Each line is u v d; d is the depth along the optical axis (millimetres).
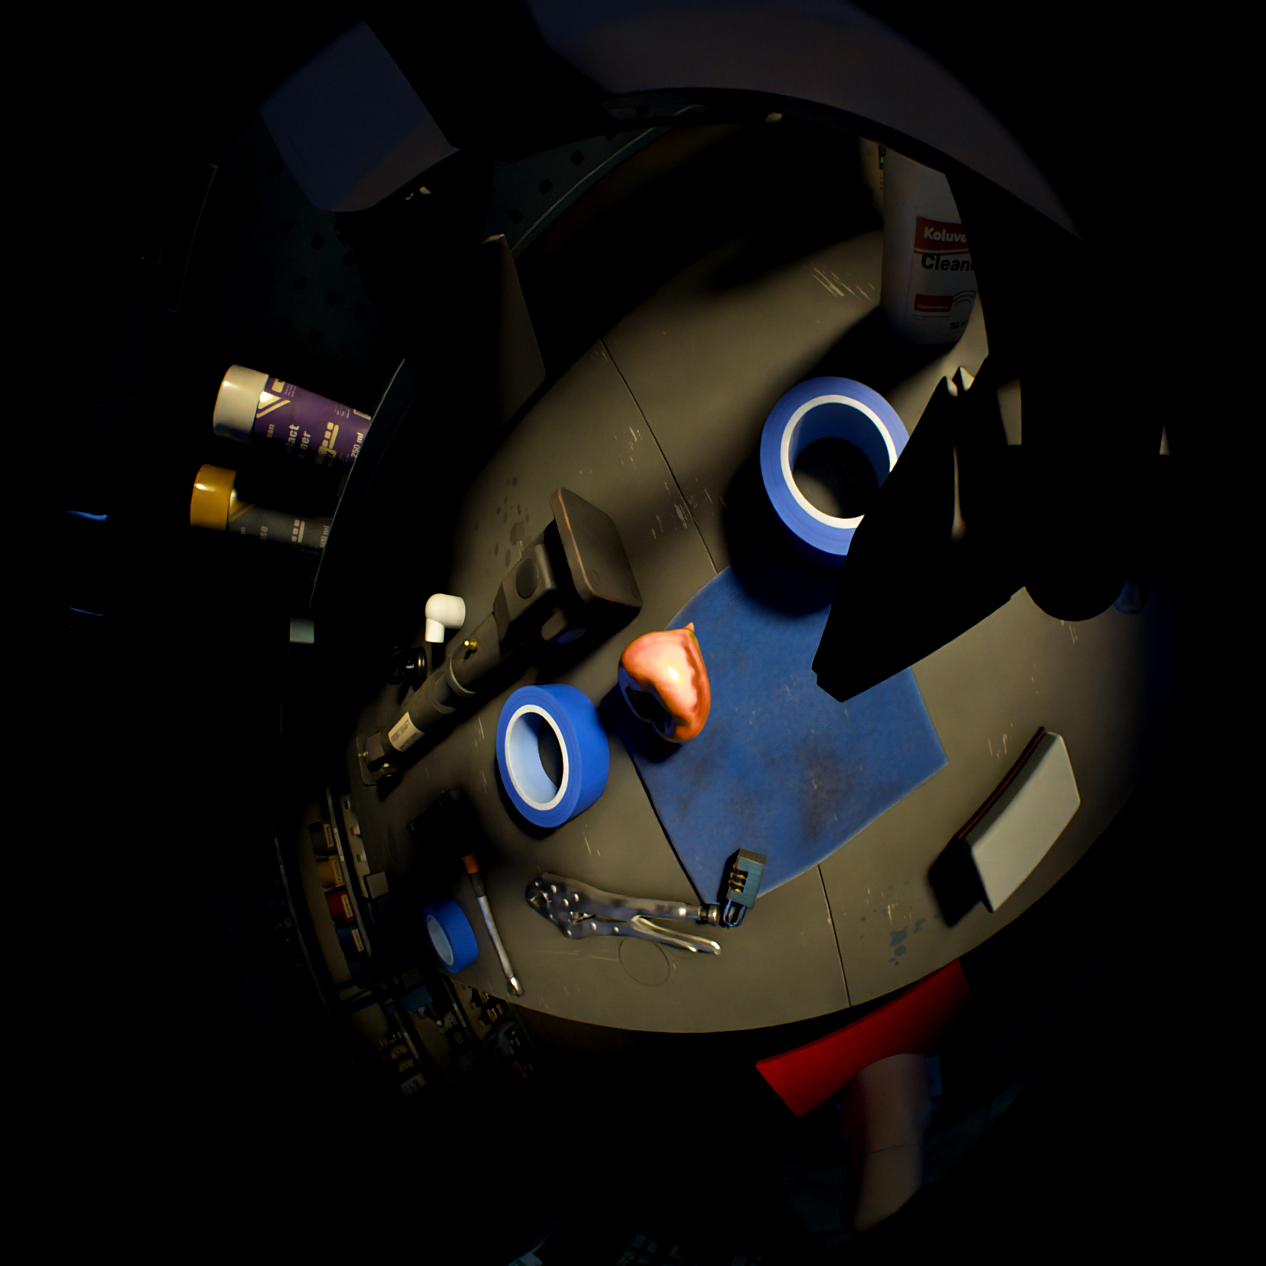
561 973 338
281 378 187
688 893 269
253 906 778
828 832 213
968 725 160
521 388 80
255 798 1048
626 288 316
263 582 354
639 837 299
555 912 328
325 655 652
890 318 180
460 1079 1149
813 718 230
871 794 199
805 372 240
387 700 612
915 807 178
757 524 262
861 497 217
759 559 260
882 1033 208
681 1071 1017
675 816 282
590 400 364
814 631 234
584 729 301
